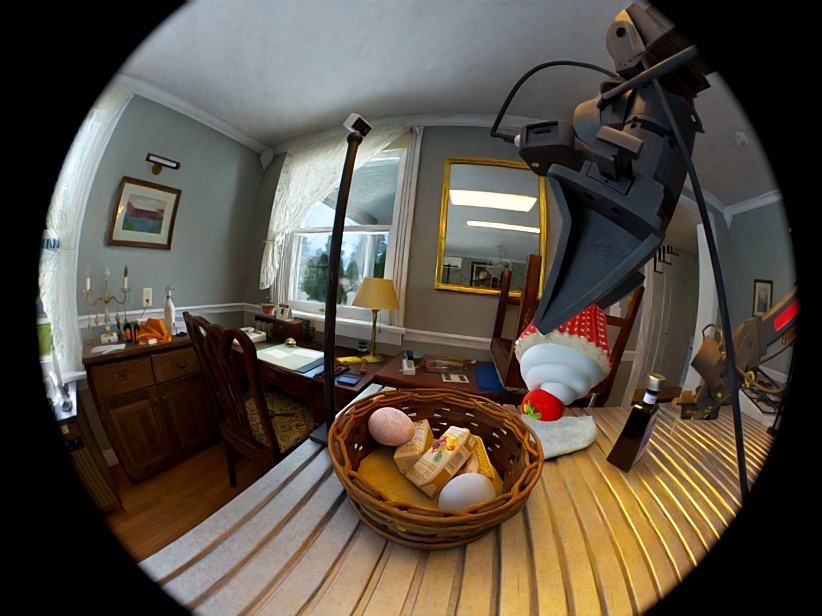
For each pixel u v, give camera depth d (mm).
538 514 200
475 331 1246
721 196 534
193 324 583
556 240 1119
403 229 1281
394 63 735
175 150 678
